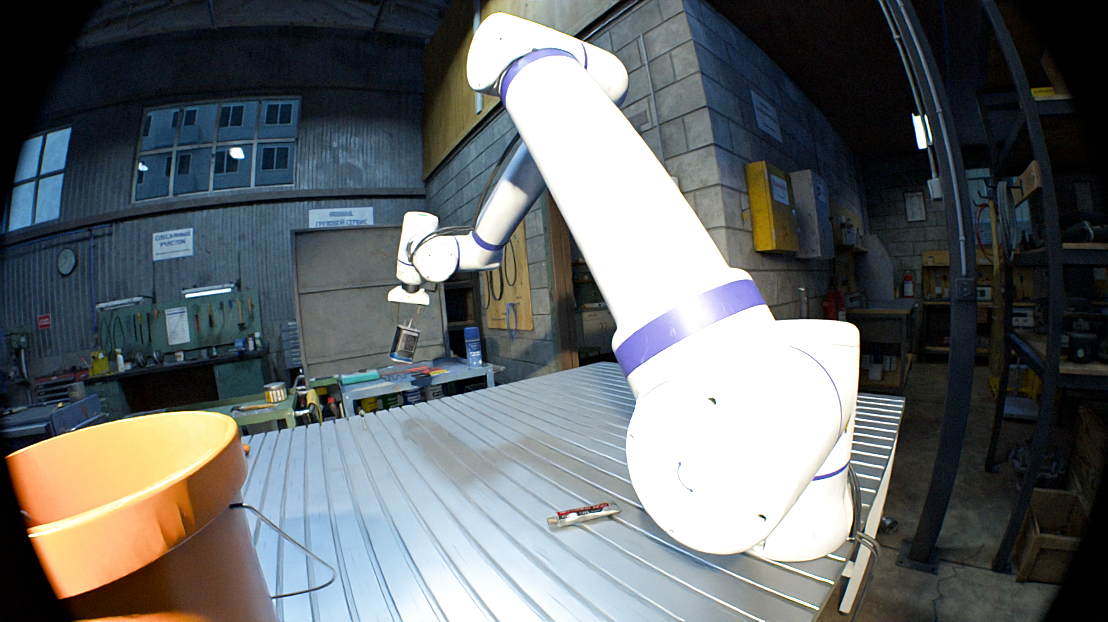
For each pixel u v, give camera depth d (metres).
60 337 2.029
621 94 0.579
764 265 1.845
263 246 3.762
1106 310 0.867
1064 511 0.535
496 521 0.553
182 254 3.121
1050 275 0.548
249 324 3.676
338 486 0.666
